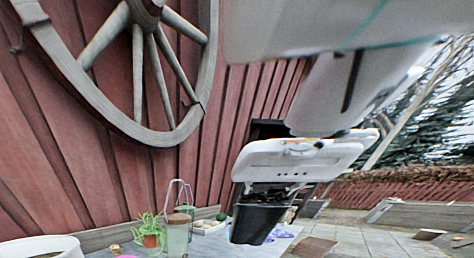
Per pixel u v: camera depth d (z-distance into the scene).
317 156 0.241
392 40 0.102
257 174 0.287
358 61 0.132
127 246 0.633
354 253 1.941
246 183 0.318
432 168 3.910
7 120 0.313
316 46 0.105
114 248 0.532
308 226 3.165
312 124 0.189
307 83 0.175
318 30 0.095
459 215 2.519
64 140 0.386
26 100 0.326
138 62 0.369
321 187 5.397
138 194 0.617
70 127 0.381
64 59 0.288
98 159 0.458
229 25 0.097
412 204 2.763
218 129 0.751
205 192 0.933
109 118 0.380
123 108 0.437
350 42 0.102
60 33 0.303
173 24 0.380
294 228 0.810
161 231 0.544
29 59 0.294
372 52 0.133
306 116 0.187
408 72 0.157
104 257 0.539
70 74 0.302
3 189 0.369
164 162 0.623
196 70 0.522
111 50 0.363
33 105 0.336
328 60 0.151
